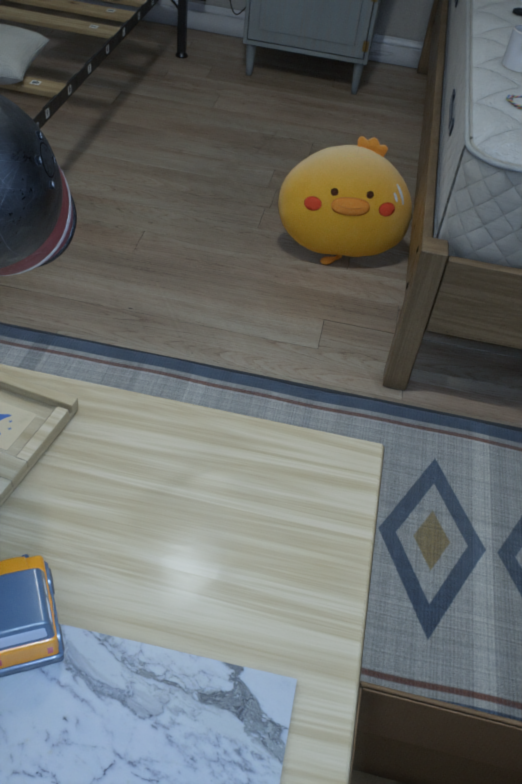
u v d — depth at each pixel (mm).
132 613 602
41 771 511
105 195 2439
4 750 518
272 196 2537
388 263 2323
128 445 724
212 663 575
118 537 650
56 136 2681
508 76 1816
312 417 1818
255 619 608
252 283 2183
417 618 1465
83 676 559
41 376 778
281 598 624
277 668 581
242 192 2536
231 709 552
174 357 1926
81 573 622
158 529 660
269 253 2299
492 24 2067
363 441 758
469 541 1606
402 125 3019
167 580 625
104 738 530
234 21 3462
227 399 1835
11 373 777
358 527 682
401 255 2362
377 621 1451
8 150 413
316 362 1968
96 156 2610
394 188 2140
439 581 1528
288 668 582
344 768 534
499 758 1114
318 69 3336
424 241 1674
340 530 678
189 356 1938
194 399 1824
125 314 2031
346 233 2175
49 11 3500
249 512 682
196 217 2401
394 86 3285
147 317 2031
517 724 1047
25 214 433
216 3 3440
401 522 1624
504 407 1916
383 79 3327
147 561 636
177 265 2209
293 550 658
